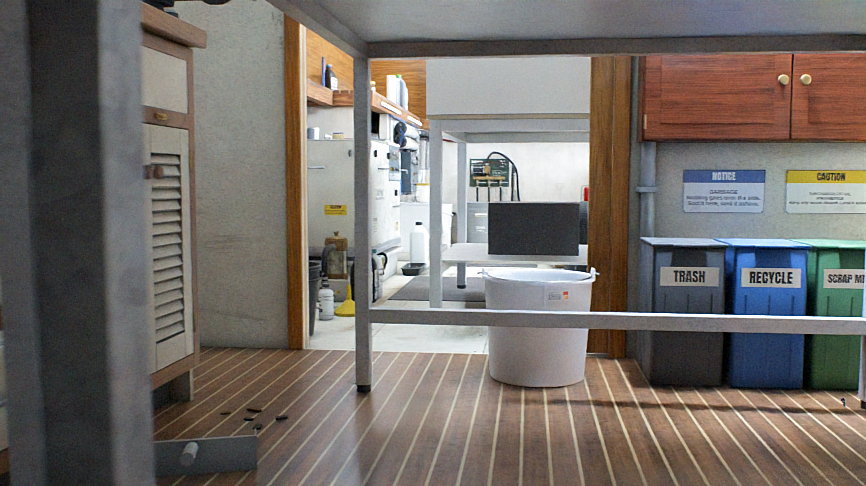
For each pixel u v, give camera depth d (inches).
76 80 10.71
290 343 100.14
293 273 99.33
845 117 86.00
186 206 73.12
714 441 64.76
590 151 94.94
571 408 74.35
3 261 26.79
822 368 80.51
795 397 77.97
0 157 26.48
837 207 91.46
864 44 70.86
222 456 57.66
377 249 155.20
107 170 10.83
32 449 27.24
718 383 81.86
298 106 97.49
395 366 91.21
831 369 80.41
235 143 99.29
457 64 117.42
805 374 82.40
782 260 80.09
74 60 10.69
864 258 79.14
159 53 67.45
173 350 70.73
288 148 98.07
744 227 92.98
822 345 80.32
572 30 70.00
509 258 124.83
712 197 93.02
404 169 216.75
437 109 118.40
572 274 89.69
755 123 87.21
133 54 11.47
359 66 77.11
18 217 26.58
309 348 100.92
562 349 81.66
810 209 91.83
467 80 117.40
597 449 62.89
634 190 94.10
